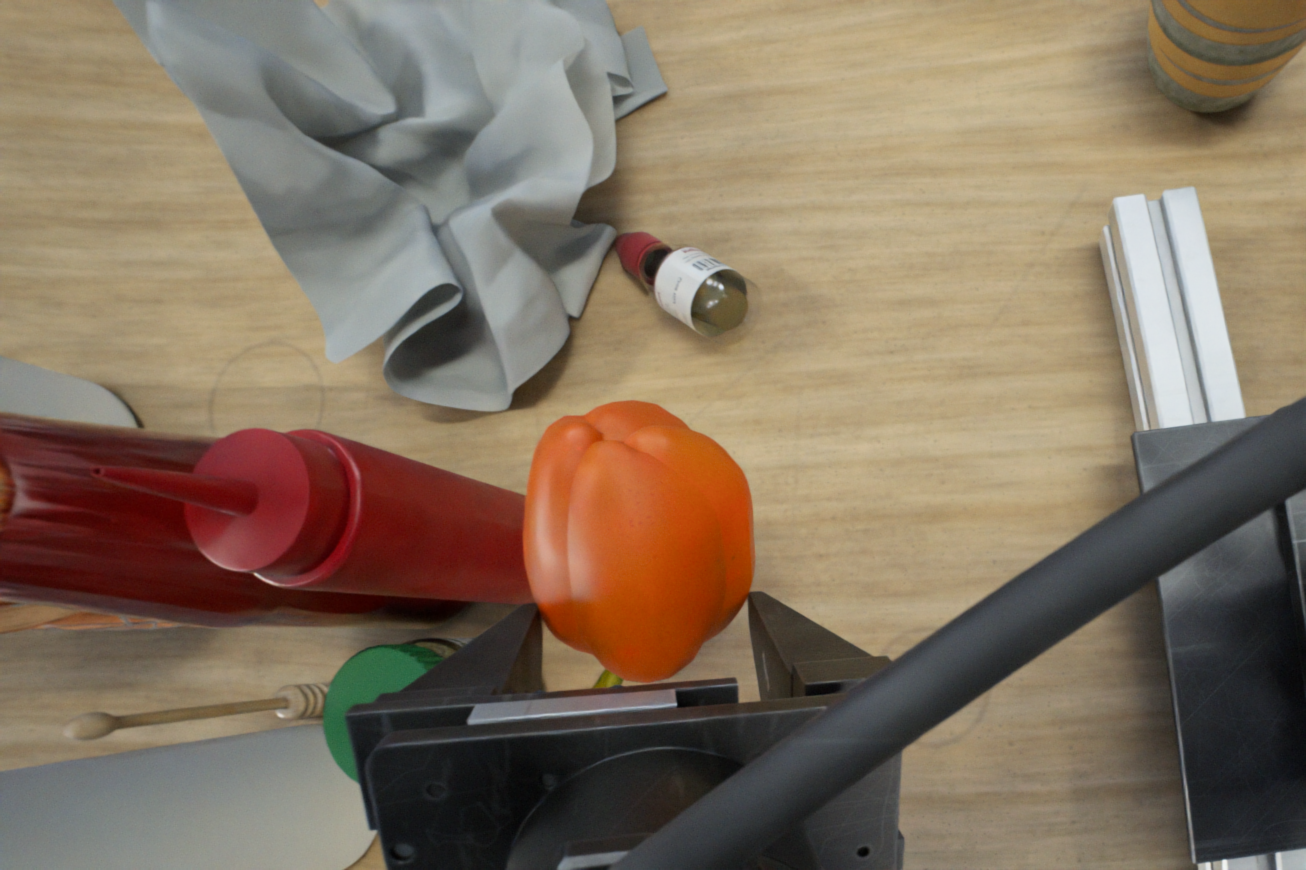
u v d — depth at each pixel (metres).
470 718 0.127
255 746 0.329
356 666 0.295
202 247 0.418
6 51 0.438
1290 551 0.279
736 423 0.367
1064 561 0.063
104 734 0.286
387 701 0.140
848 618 0.354
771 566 0.360
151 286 0.421
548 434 0.198
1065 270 0.350
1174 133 0.346
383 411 0.396
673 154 0.381
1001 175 0.357
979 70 0.361
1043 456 0.346
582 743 0.126
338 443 0.215
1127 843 0.331
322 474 0.204
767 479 0.363
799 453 0.362
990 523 0.348
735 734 0.136
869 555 0.355
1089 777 0.336
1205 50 0.293
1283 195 0.338
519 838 0.123
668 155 0.381
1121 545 0.062
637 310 0.378
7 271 0.432
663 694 0.143
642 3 0.389
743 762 0.138
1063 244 0.351
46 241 0.430
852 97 0.369
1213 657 0.287
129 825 0.266
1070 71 0.355
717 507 0.208
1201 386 0.304
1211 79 0.307
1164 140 0.347
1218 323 0.299
